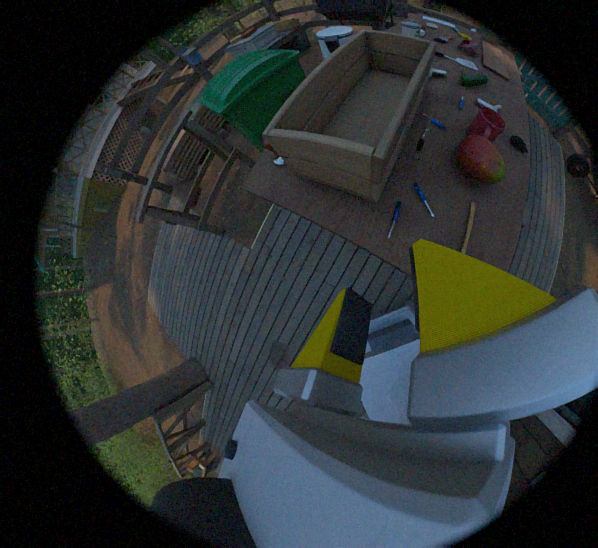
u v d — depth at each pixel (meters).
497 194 0.280
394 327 0.901
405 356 0.533
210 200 1.113
